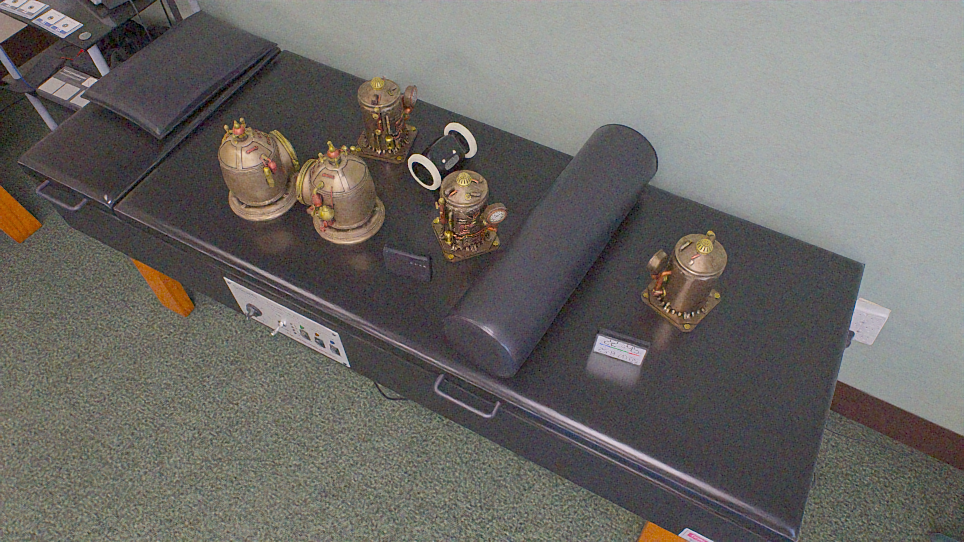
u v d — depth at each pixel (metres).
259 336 2.032
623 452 1.153
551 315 1.188
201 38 1.685
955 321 1.449
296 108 1.627
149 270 1.859
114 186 1.487
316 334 1.430
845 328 1.287
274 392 1.929
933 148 1.192
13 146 2.483
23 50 2.674
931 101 1.134
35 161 1.530
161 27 2.098
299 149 1.549
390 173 1.507
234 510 1.742
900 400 1.726
